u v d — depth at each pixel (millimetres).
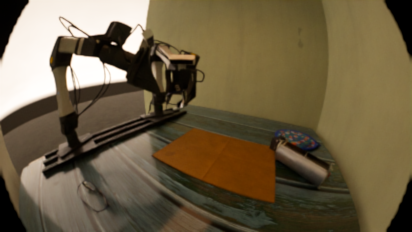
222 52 947
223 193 273
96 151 363
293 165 301
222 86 1039
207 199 255
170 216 201
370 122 167
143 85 268
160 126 657
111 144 432
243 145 496
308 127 760
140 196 237
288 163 320
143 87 270
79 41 179
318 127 696
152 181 292
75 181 197
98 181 238
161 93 688
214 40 944
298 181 282
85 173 244
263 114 930
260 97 906
